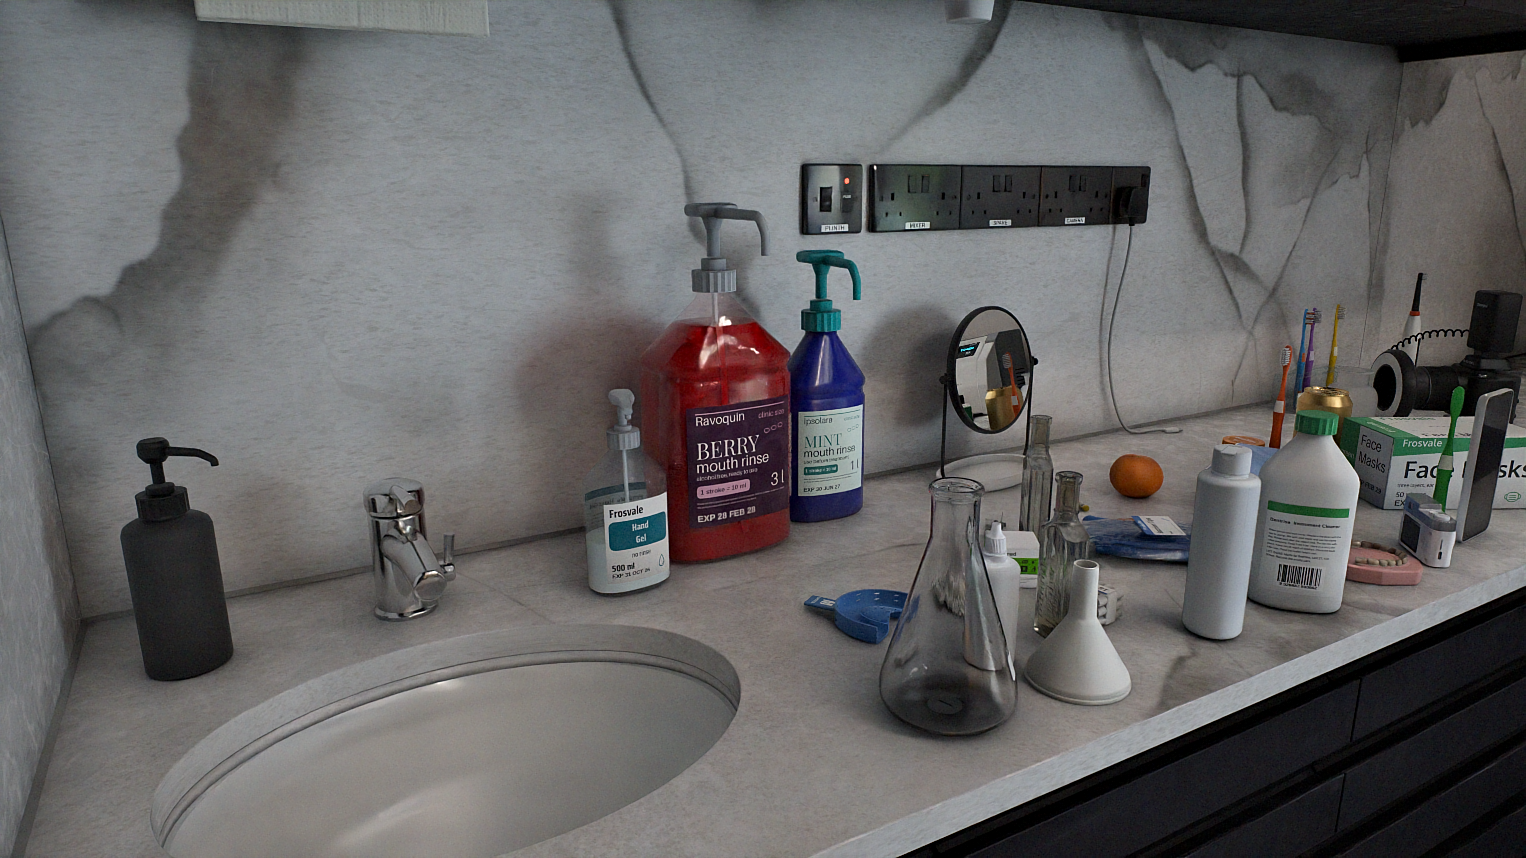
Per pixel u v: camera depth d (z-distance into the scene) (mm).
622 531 914
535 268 1022
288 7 776
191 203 855
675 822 600
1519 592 1126
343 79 894
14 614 652
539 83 983
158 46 818
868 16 1158
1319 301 1755
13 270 802
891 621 876
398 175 935
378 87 910
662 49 1040
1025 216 1340
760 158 1127
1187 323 1580
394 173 933
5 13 764
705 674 843
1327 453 852
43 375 828
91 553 874
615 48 1014
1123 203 1415
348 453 968
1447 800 1074
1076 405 1488
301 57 873
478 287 997
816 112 1150
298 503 954
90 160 812
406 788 830
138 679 780
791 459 1114
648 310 1097
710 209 967
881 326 1268
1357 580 952
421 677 844
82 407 847
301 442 943
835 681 770
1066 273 1416
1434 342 1994
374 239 937
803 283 1193
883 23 1170
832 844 578
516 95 974
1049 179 1348
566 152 1012
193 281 869
